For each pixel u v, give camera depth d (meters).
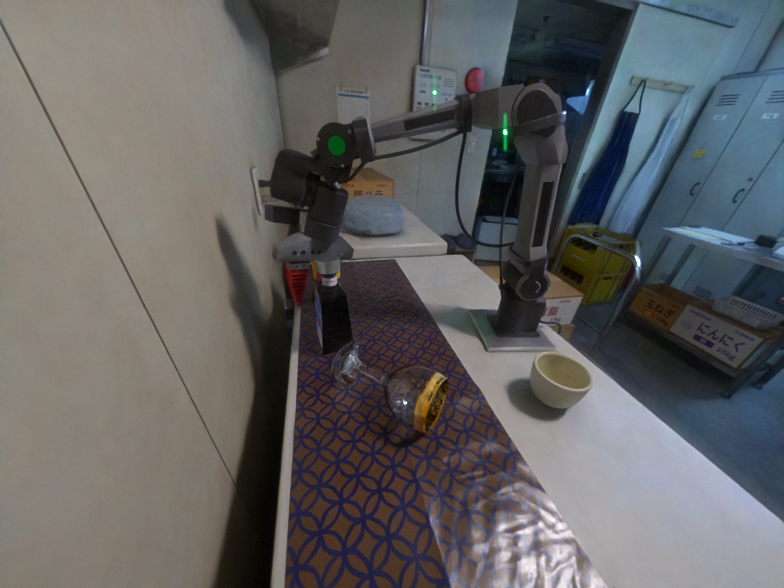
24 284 0.156
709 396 1.636
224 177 0.518
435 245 1.104
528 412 0.434
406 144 1.899
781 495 1.175
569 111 4.494
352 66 1.606
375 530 0.292
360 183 1.364
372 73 1.648
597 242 1.277
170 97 0.343
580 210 2.482
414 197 2.106
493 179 4.658
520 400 0.453
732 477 1.228
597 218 2.610
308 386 0.449
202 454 0.338
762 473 1.253
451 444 0.380
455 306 0.694
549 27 3.038
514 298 0.547
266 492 0.599
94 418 0.193
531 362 0.534
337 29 1.508
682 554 0.292
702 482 0.358
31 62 0.172
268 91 1.221
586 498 0.333
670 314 1.884
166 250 0.302
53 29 0.190
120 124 0.248
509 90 0.354
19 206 0.157
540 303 0.560
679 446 0.400
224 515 0.383
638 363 1.851
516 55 4.091
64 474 0.168
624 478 0.356
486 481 0.341
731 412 1.543
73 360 0.181
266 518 0.581
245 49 0.817
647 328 2.227
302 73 1.561
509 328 0.580
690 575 0.278
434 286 0.780
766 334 1.505
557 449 0.384
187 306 0.336
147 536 0.233
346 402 0.427
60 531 0.163
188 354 0.328
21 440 0.147
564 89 4.791
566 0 1.798
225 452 0.406
